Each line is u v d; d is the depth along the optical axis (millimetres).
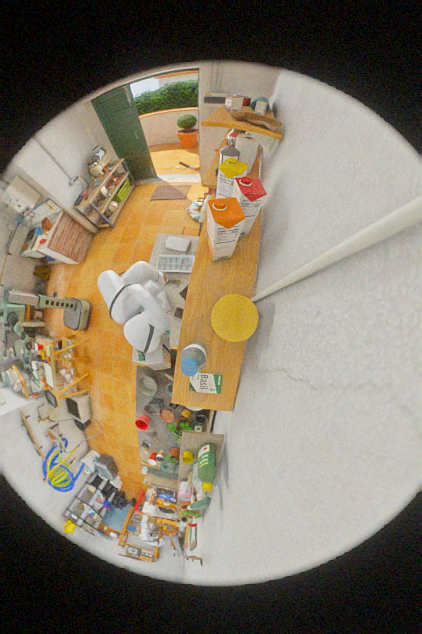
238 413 430
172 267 933
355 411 81
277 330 288
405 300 51
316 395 142
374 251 78
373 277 84
